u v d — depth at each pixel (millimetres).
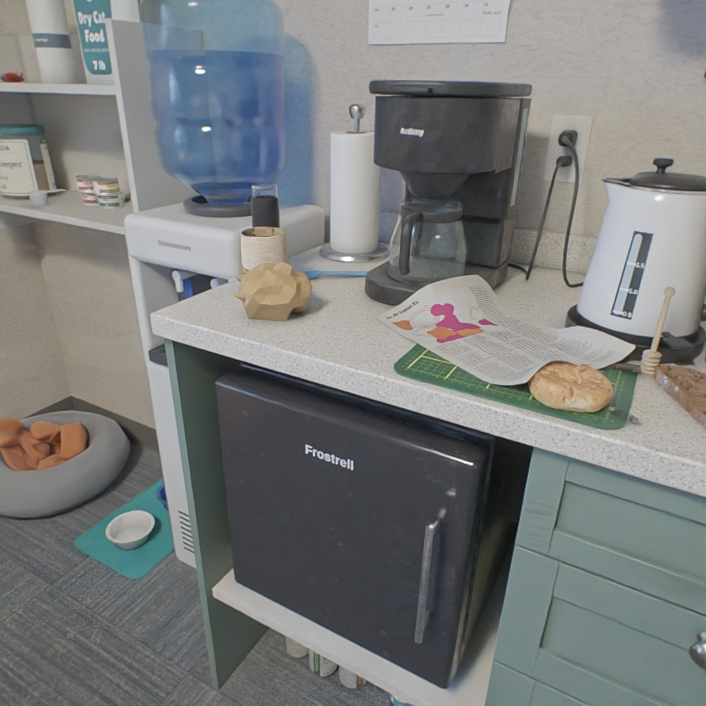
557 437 594
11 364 1984
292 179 1347
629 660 689
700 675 648
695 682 655
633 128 968
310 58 1211
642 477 565
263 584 1052
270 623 1081
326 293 950
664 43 904
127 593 1492
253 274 820
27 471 1709
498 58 1031
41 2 1328
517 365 706
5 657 1320
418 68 1107
